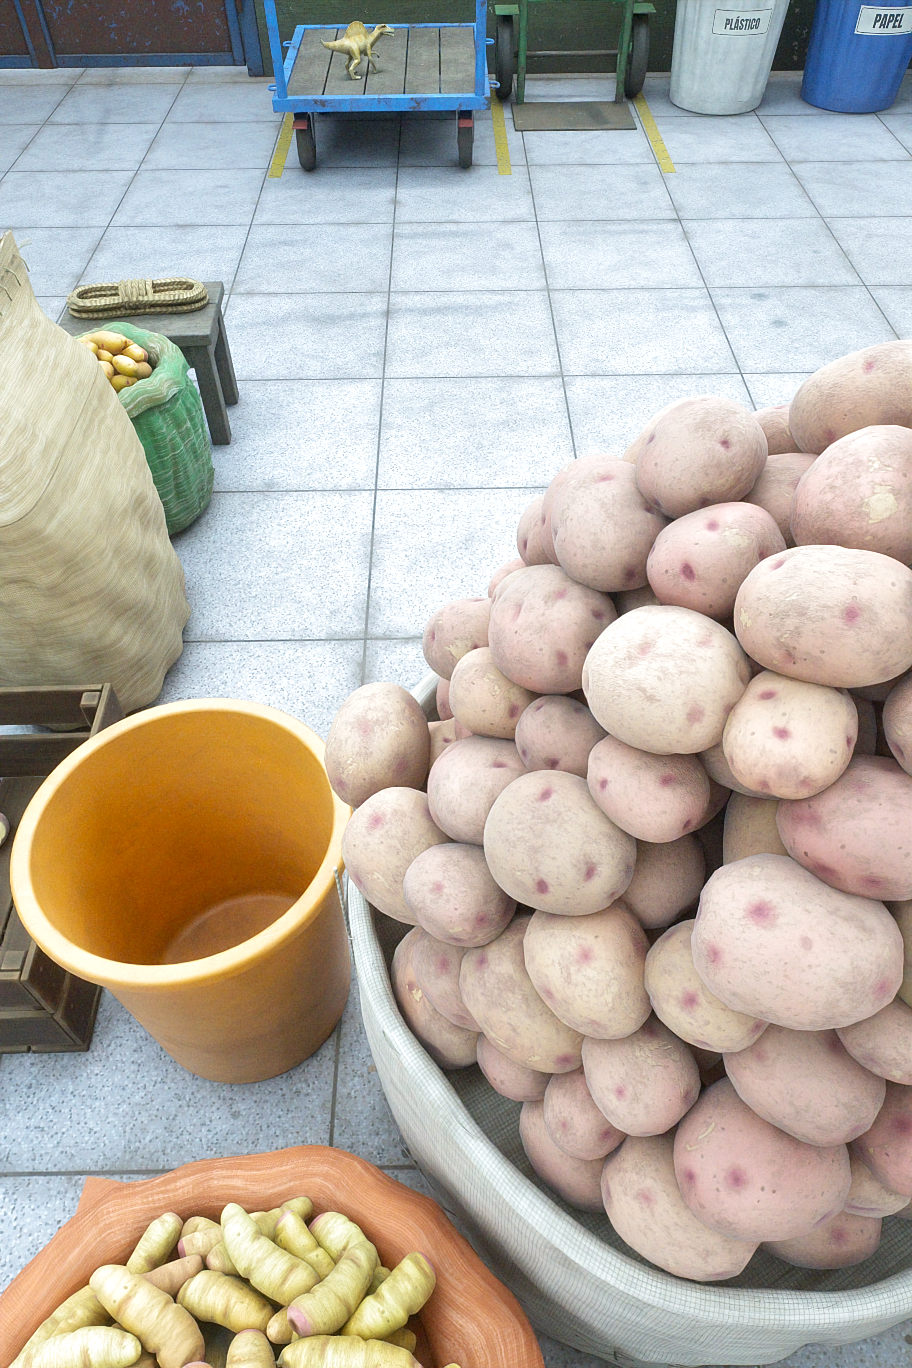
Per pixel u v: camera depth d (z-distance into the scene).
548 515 0.571
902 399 0.465
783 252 2.447
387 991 0.638
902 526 0.419
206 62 3.375
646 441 0.495
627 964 0.481
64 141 2.995
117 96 3.271
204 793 1.061
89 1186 0.768
